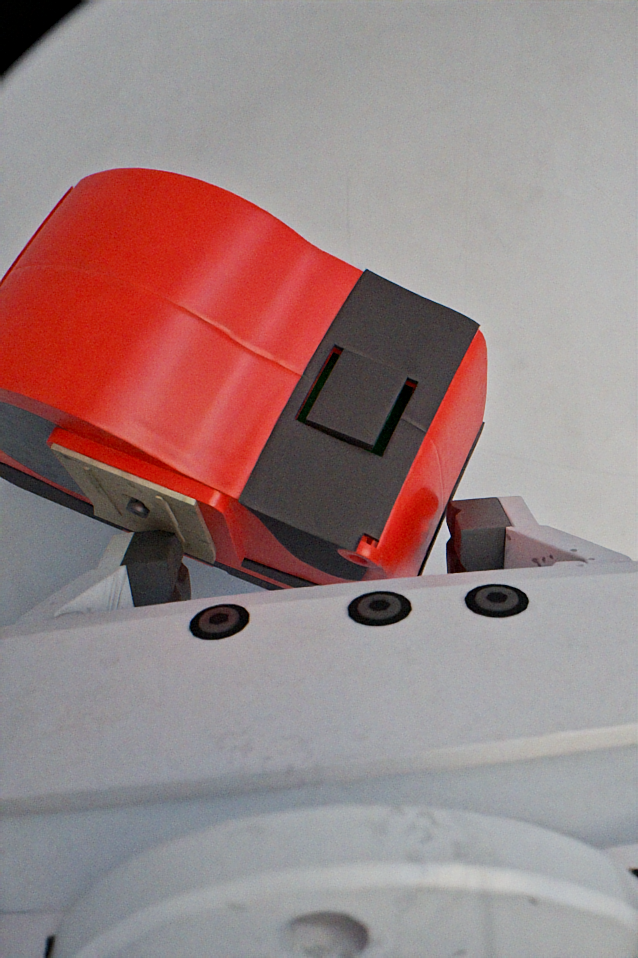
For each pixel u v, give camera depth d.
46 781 0.063
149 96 0.173
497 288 0.237
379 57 0.204
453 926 0.052
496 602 0.099
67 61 0.152
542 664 0.091
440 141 0.220
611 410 0.259
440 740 0.078
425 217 0.224
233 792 0.071
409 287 0.226
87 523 0.196
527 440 0.249
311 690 0.081
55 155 0.163
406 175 0.218
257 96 0.190
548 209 0.239
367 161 0.212
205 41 0.175
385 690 0.083
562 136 0.236
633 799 0.078
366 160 0.212
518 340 0.243
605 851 0.069
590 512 0.261
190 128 0.183
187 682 0.079
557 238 0.242
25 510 0.186
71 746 0.068
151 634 0.085
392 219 0.219
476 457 0.243
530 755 0.081
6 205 0.159
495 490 0.247
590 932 0.058
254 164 0.196
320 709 0.079
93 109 0.164
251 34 0.182
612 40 0.235
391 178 0.216
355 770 0.075
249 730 0.075
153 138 0.178
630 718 0.085
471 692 0.085
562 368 0.250
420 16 0.205
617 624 0.100
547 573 0.109
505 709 0.083
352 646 0.089
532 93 0.228
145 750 0.070
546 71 0.229
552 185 0.238
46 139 0.159
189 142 0.185
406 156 0.217
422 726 0.079
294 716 0.078
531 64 0.226
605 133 0.242
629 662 0.093
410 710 0.081
